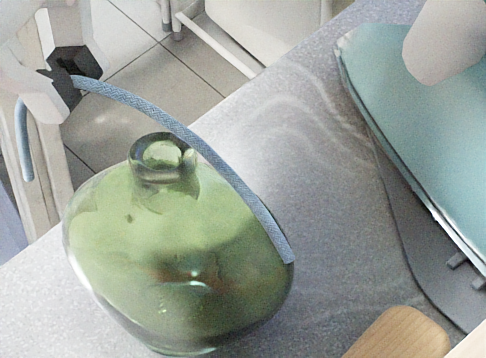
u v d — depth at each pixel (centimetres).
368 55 70.9
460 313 67.1
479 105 64.7
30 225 113.7
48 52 189.1
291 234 70.3
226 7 178.7
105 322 67.7
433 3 63.1
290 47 171.5
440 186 67.9
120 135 180.9
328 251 69.7
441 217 69.0
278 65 76.5
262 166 72.7
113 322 67.7
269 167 72.6
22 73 55.2
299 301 68.1
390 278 68.7
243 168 72.6
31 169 65.9
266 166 72.7
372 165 72.5
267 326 67.4
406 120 68.8
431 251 69.1
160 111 56.9
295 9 165.0
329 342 66.8
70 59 57.4
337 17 78.3
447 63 64.9
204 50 188.6
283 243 60.0
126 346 66.9
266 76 76.1
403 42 67.7
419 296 68.1
